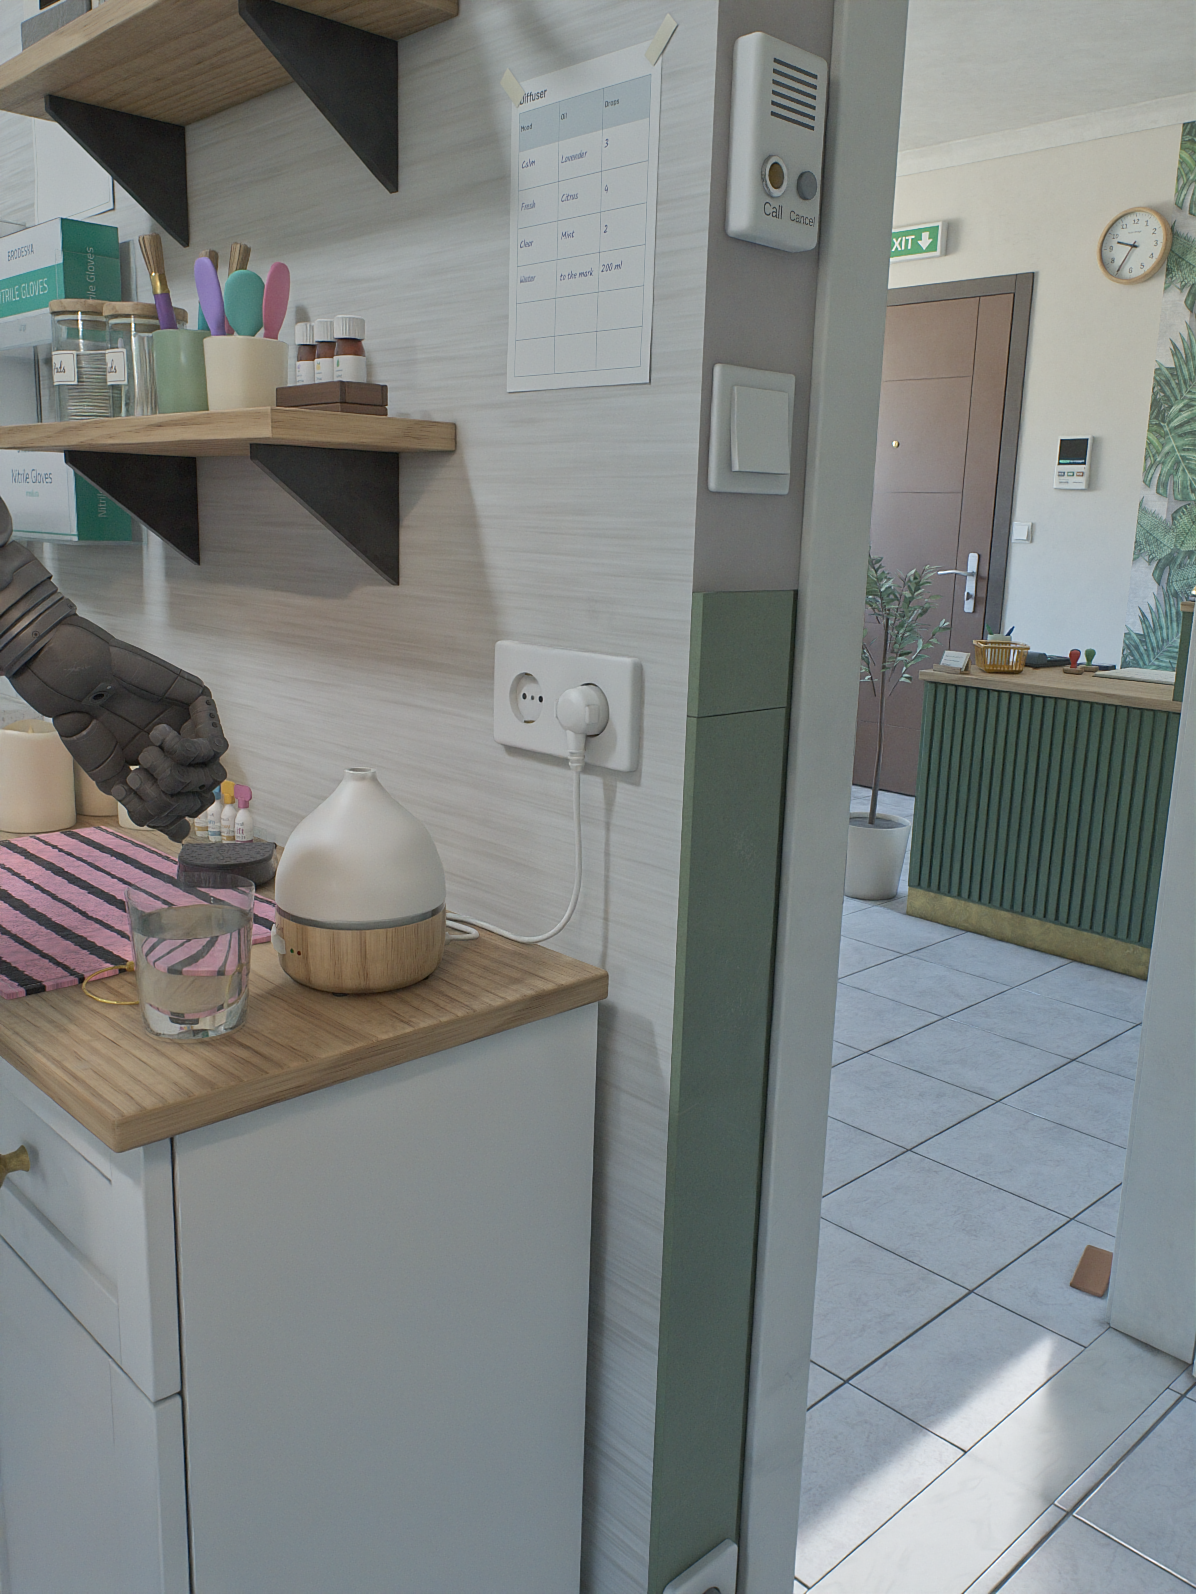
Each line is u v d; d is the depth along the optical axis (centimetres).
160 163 125.7
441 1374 90.4
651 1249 98.3
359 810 86.4
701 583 87.6
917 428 549.2
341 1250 82.4
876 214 91.7
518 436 97.6
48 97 118.0
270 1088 75.1
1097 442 496.3
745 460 86.0
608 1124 100.1
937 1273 209.2
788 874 98.6
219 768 79.2
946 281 532.9
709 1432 104.2
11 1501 100.3
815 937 101.9
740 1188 101.3
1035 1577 149.1
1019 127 495.7
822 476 92.6
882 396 559.4
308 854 85.4
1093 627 506.5
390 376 108.1
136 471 129.3
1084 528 504.2
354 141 100.9
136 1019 82.0
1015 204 507.8
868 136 89.6
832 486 93.6
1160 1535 155.9
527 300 95.0
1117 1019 320.1
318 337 99.8
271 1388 80.5
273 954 94.6
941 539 547.6
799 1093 104.2
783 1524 114.2
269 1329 79.6
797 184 83.6
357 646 116.6
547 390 94.7
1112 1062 294.1
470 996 87.6
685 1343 99.9
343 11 96.1
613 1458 104.8
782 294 88.1
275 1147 77.5
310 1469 83.7
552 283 92.9
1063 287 498.3
